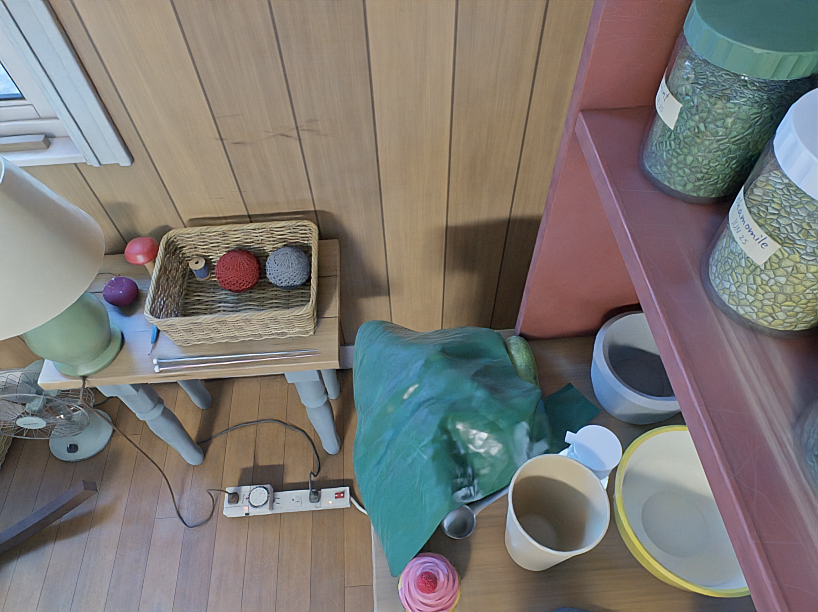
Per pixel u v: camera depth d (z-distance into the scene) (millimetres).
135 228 1194
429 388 664
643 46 433
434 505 573
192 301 1140
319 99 974
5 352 1540
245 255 1112
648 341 720
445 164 1113
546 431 662
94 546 1450
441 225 1255
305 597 1372
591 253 635
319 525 1468
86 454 1574
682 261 380
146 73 913
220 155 1056
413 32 889
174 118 984
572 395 731
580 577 611
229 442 1604
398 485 624
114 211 1150
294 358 1065
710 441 309
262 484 1533
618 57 439
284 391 1692
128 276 1188
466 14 872
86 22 840
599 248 629
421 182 1147
